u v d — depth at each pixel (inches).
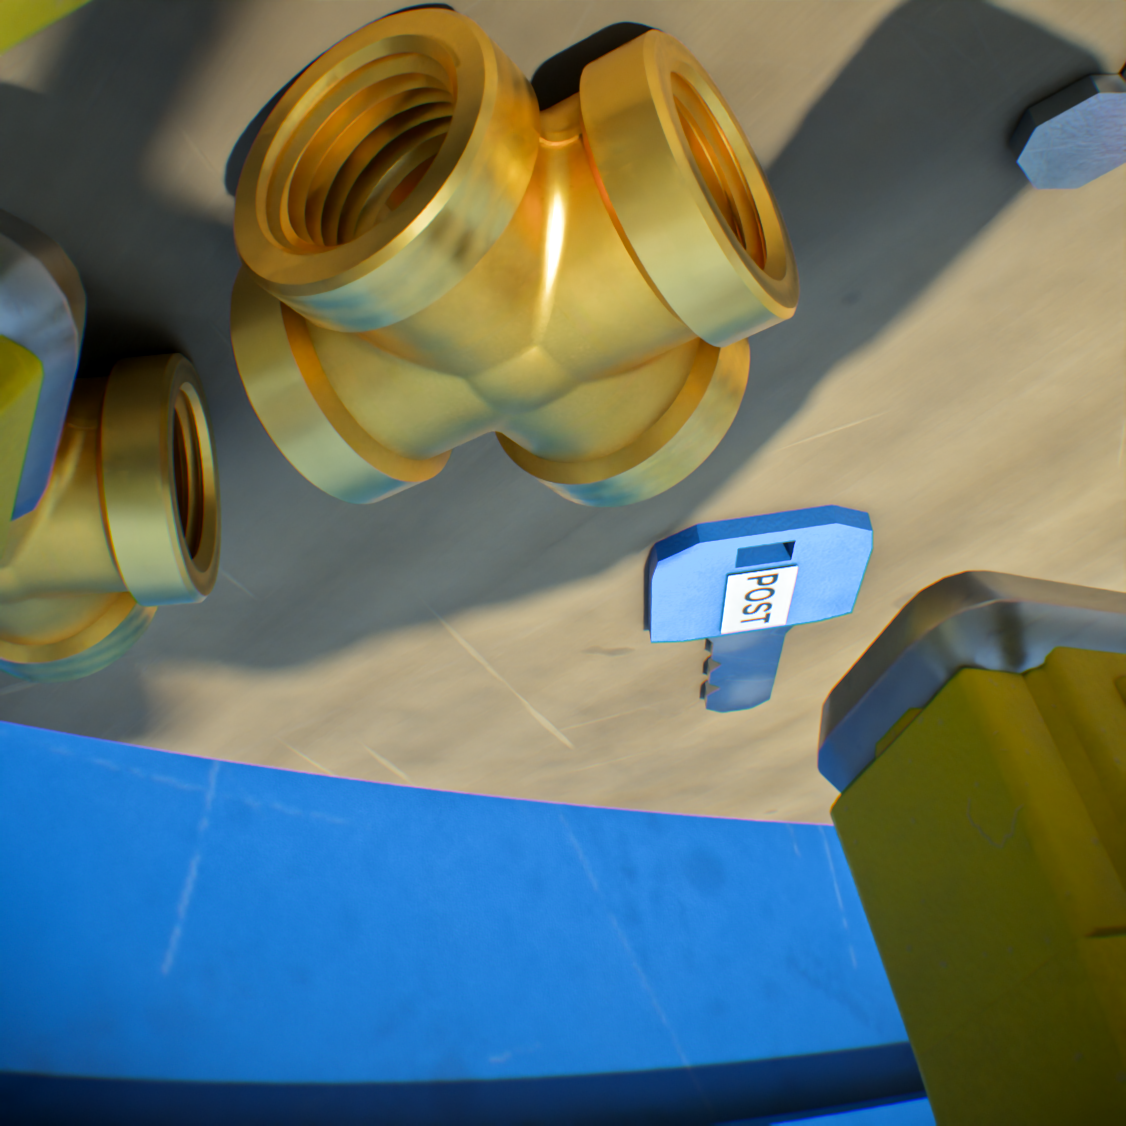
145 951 8.41
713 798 8.42
